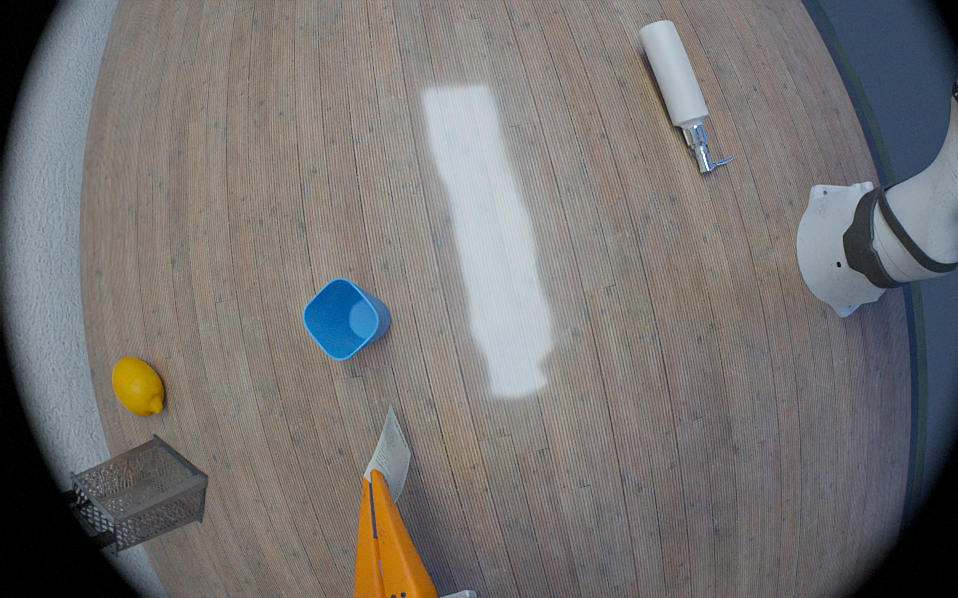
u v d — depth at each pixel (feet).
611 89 1.715
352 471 1.490
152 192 1.662
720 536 1.427
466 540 1.447
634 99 1.709
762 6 1.810
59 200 1.662
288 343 1.564
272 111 1.710
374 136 1.686
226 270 1.606
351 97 1.713
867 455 1.453
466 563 1.430
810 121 1.707
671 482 1.477
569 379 1.547
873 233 1.157
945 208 0.789
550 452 1.505
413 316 1.582
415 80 1.722
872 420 1.482
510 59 1.735
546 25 1.763
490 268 1.607
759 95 1.722
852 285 1.360
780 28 1.790
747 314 1.576
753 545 1.411
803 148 1.685
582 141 1.680
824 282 1.493
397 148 1.677
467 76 1.723
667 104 1.614
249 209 1.644
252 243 1.623
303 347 1.563
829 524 1.402
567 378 1.547
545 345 1.566
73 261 1.750
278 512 1.452
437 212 1.639
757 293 1.588
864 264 1.221
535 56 1.738
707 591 1.378
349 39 1.759
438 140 1.681
